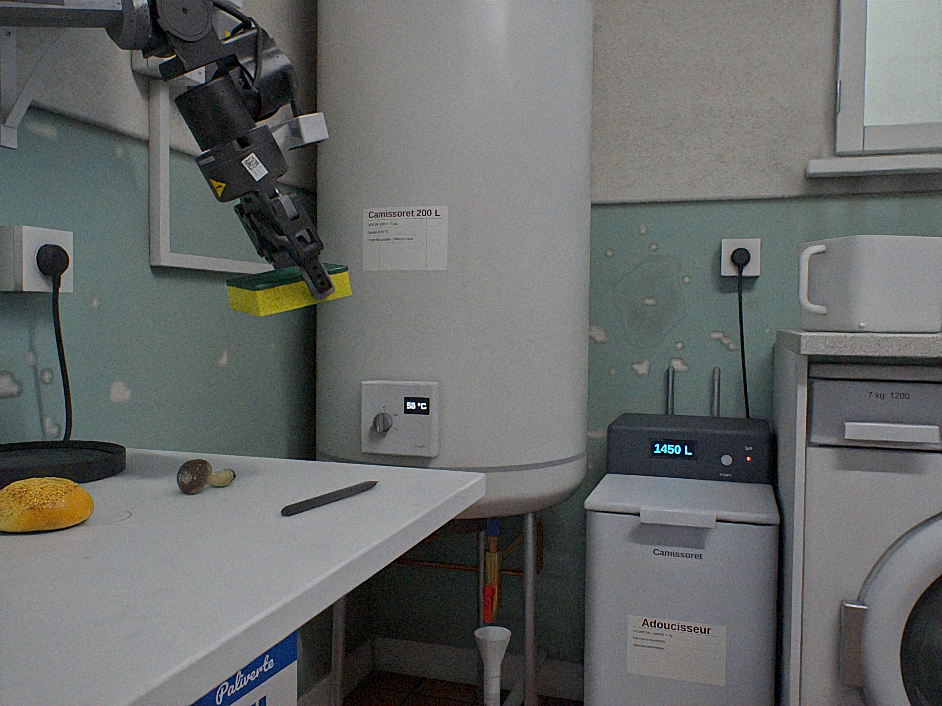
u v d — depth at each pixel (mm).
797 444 1174
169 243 1282
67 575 536
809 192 1758
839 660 1213
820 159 1696
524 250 1441
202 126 729
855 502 1199
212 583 523
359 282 1462
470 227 1409
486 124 1407
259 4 1550
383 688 1993
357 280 1466
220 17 1324
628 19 1861
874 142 1777
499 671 1546
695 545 1346
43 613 468
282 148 775
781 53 1766
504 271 1426
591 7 1583
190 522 676
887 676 1150
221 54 727
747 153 1793
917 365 1180
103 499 756
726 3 1796
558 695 1952
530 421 1462
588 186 1594
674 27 1831
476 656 2011
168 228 1278
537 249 1456
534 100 1440
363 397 1427
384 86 1423
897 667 1151
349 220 1476
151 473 882
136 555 582
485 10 1399
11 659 405
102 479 847
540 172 1453
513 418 1445
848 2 1783
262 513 709
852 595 1205
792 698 1187
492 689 1540
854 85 1785
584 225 1573
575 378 1551
